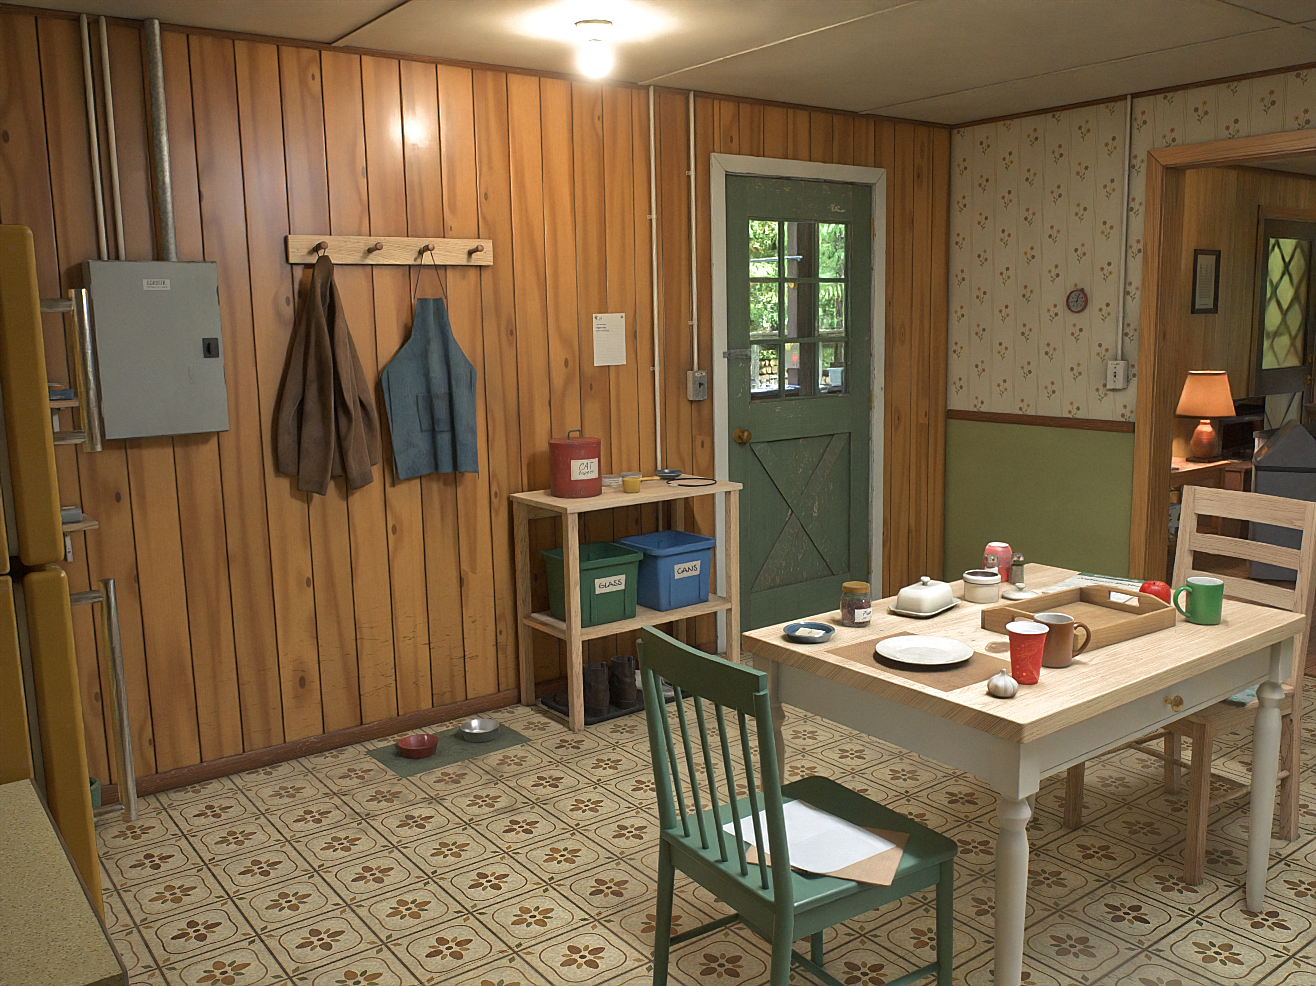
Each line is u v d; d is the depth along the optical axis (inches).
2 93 122.28
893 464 216.62
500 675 169.05
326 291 143.60
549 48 147.79
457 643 164.05
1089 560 202.17
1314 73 163.25
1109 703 84.10
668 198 177.71
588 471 160.49
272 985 99.02
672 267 179.71
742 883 79.97
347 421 146.71
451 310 157.54
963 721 81.89
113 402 128.85
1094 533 200.77
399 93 149.42
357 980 99.62
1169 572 246.87
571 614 156.09
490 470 164.12
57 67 125.14
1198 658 91.63
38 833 49.33
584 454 159.86
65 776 57.11
